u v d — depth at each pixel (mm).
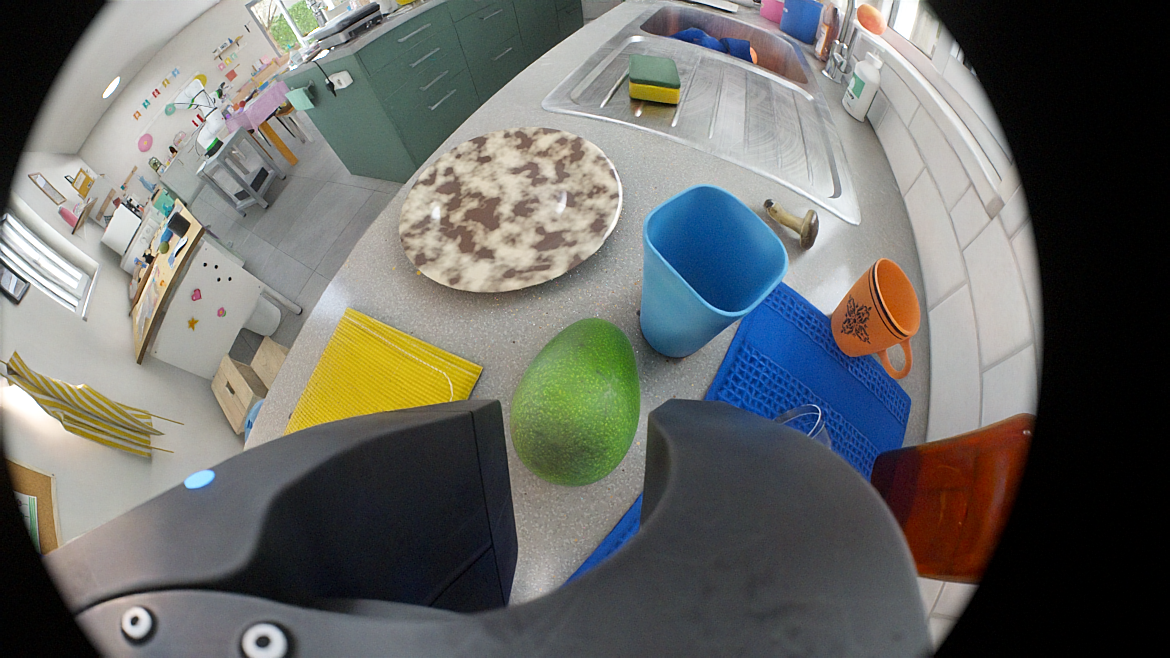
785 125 278
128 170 1881
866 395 154
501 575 76
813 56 359
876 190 212
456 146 307
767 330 195
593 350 159
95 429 280
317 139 2337
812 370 176
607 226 234
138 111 1525
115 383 493
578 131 308
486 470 74
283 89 1708
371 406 231
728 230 147
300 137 2335
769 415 174
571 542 177
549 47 1863
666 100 308
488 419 79
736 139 278
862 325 138
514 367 227
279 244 1807
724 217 144
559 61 389
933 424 109
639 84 301
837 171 231
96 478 219
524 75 383
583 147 274
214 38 1963
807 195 227
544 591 166
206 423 871
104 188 844
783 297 200
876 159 227
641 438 193
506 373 226
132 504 289
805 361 179
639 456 189
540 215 264
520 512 190
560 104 331
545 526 184
